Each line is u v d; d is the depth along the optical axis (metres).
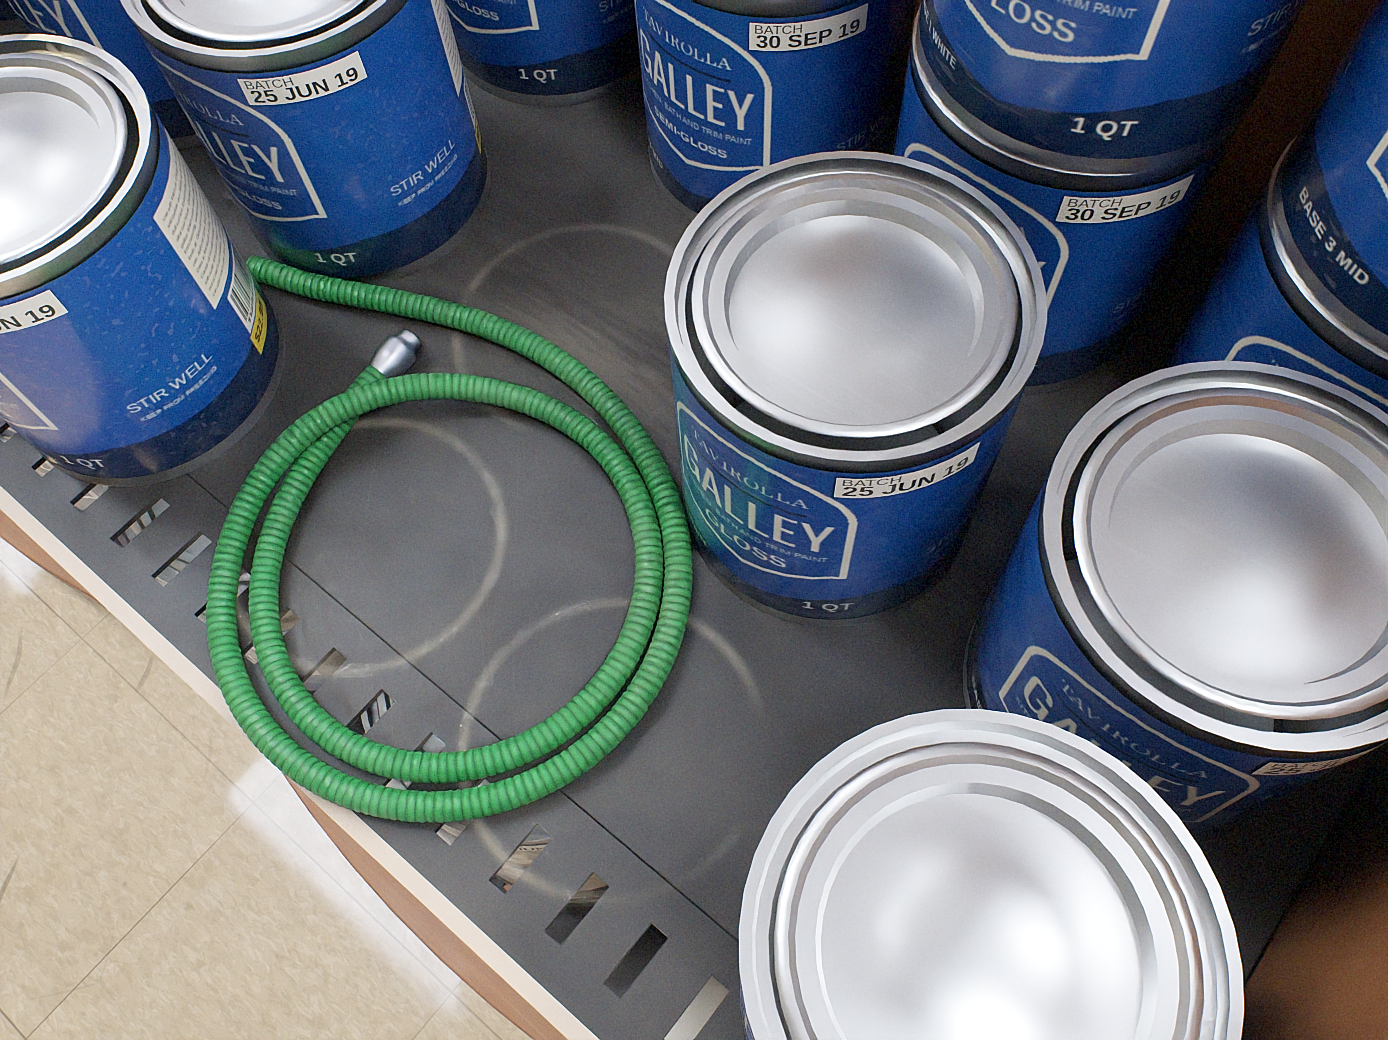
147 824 1.269
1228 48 0.314
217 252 0.424
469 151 0.488
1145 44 0.309
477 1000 1.177
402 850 0.395
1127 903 0.268
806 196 0.357
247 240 0.514
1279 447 0.318
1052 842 0.275
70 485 0.463
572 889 0.387
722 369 0.328
